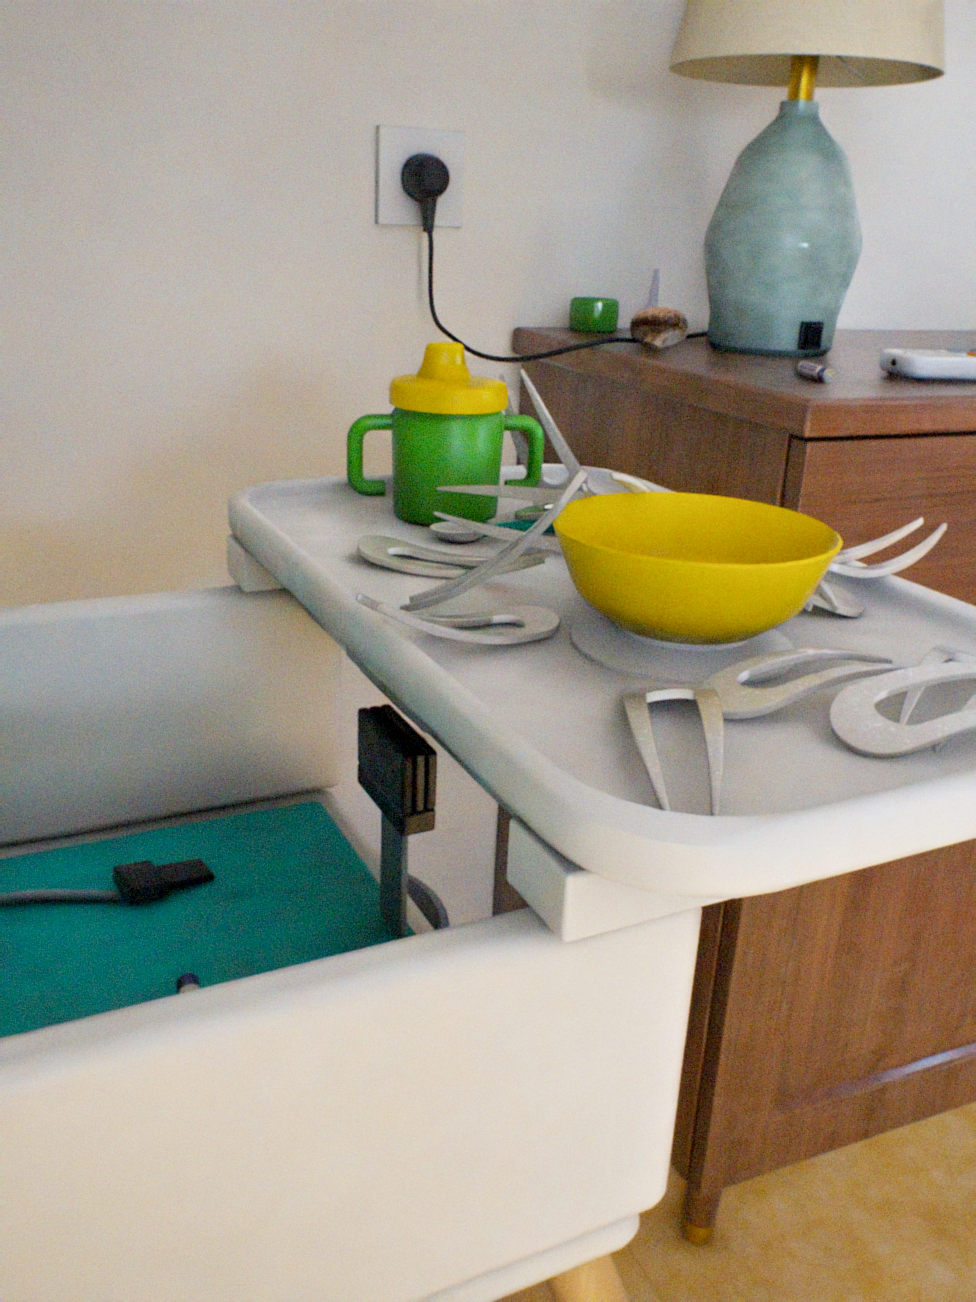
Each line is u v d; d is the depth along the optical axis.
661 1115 0.418
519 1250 0.407
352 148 1.009
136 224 0.961
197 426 1.038
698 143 1.138
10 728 0.635
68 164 0.926
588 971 0.375
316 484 0.724
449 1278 0.396
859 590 0.589
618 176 1.117
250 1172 0.339
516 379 1.148
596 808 0.337
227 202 0.983
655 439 0.926
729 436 0.834
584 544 0.458
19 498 0.998
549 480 0.756
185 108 0.945
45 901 0.591
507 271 1.105
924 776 0.396
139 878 0.593
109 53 0.910
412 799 0.525
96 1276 0.327
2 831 0.653
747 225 0.932
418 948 0.352
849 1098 1.030
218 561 1.089
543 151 1.078
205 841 0.654
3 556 1.010
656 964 0.389
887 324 1.308
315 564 0.552
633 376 0.924
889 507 0.805
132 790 0.680
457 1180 0.381
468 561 0.604
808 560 0.447
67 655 0.635
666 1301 1.043
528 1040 0.373
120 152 0.937
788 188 0.919
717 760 0.372
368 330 1.070
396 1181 0.368
